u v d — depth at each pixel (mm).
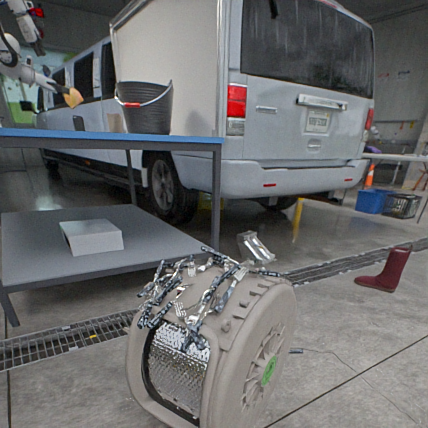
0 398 1092
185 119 1855
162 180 3090
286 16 2000
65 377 1198
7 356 1435
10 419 1010
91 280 1997
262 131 2225
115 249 1822
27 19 1680
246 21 1870
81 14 7839
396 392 1184
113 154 3791
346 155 2944
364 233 3321
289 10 2001
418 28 6670
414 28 6730
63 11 7640
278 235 3118
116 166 3876
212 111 1604
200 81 1620
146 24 1933
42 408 1058
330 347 1433
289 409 1091
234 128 2092
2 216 2457
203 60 1549
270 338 804
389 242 3050
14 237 1982
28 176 6526
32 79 1609
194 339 589
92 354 1329
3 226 2201
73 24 7851
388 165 7582
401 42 7004
